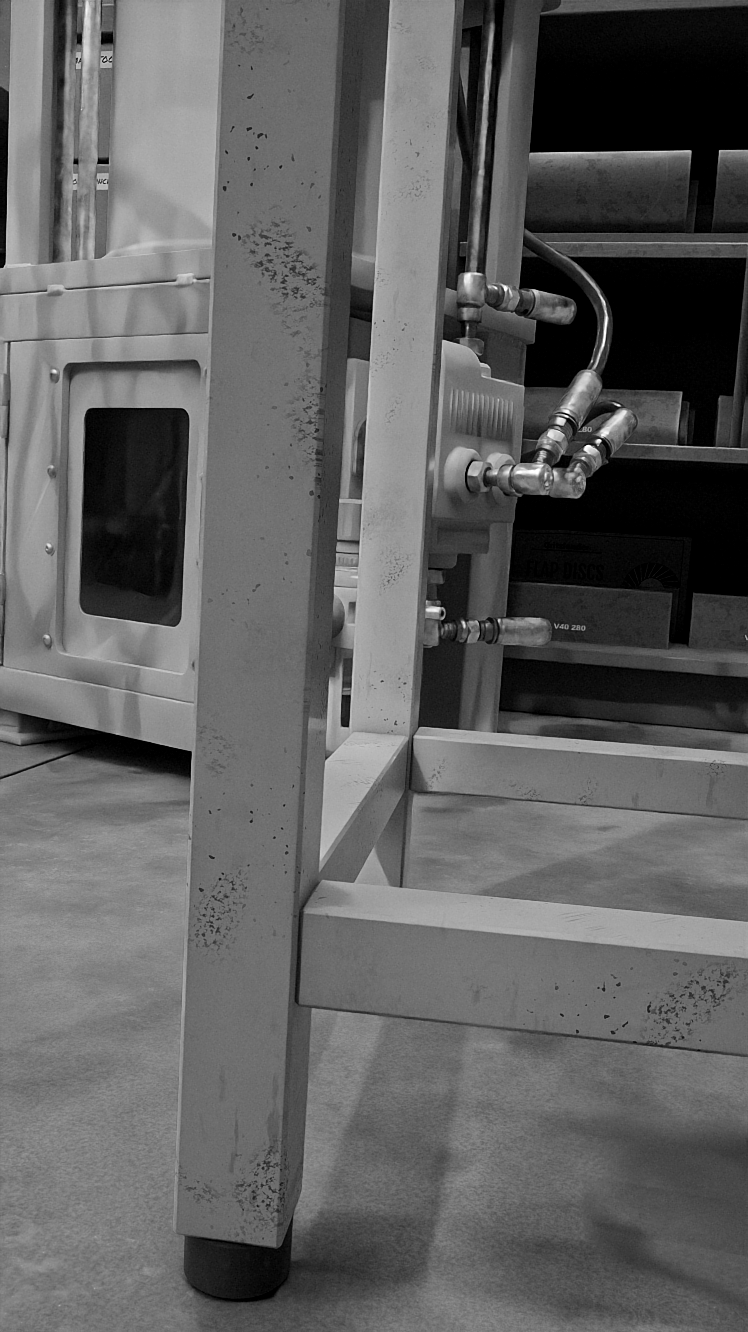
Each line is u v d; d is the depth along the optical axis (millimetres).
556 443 1138
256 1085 397
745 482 2124
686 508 2182
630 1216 474
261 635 379
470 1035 633
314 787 401
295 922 389
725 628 1775
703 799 694
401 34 667
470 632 1255
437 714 1381
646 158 1654
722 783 692
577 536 2018
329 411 378
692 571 2191
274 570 376
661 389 2170
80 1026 616
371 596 706
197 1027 397
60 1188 470
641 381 2177
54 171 1308
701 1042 376
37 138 1237
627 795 700
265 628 379
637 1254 447
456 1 662
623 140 2042
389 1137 523
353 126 382
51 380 1221
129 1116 529
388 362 689
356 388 1120
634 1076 596
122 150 1214
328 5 354
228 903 391
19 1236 438
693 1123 552
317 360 367
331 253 363
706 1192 492
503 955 382
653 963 375
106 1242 438
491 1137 529
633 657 1654
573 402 1162
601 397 1720
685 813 697
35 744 1301
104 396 1195
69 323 1201
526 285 1833
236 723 384
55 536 1236
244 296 367
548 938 379
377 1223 459
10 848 921
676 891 910
